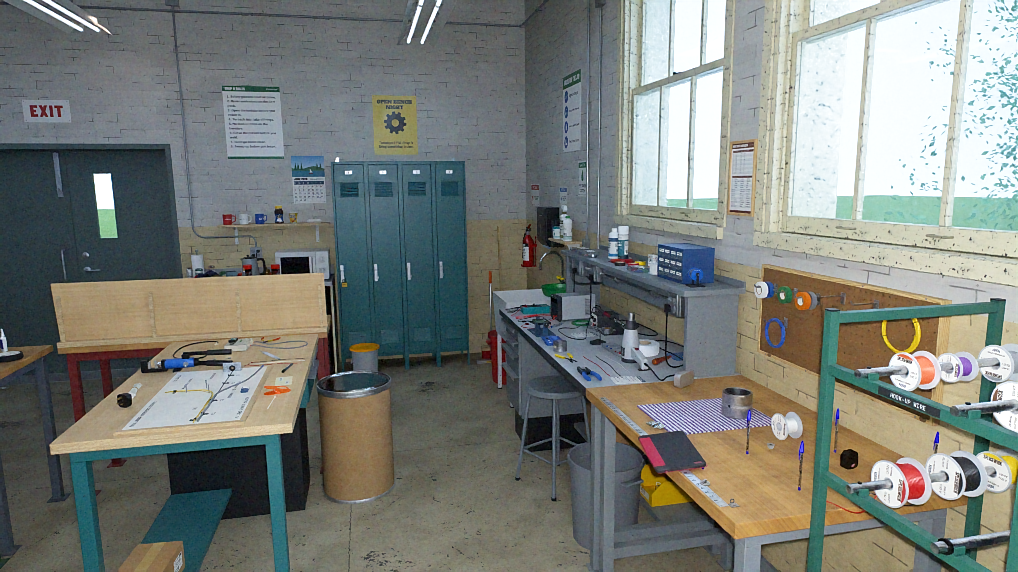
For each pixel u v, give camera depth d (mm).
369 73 6184
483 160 6559
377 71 6198
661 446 2126
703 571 2979
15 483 3943
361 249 5984
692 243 3348
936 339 1901
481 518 3471
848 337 2250
